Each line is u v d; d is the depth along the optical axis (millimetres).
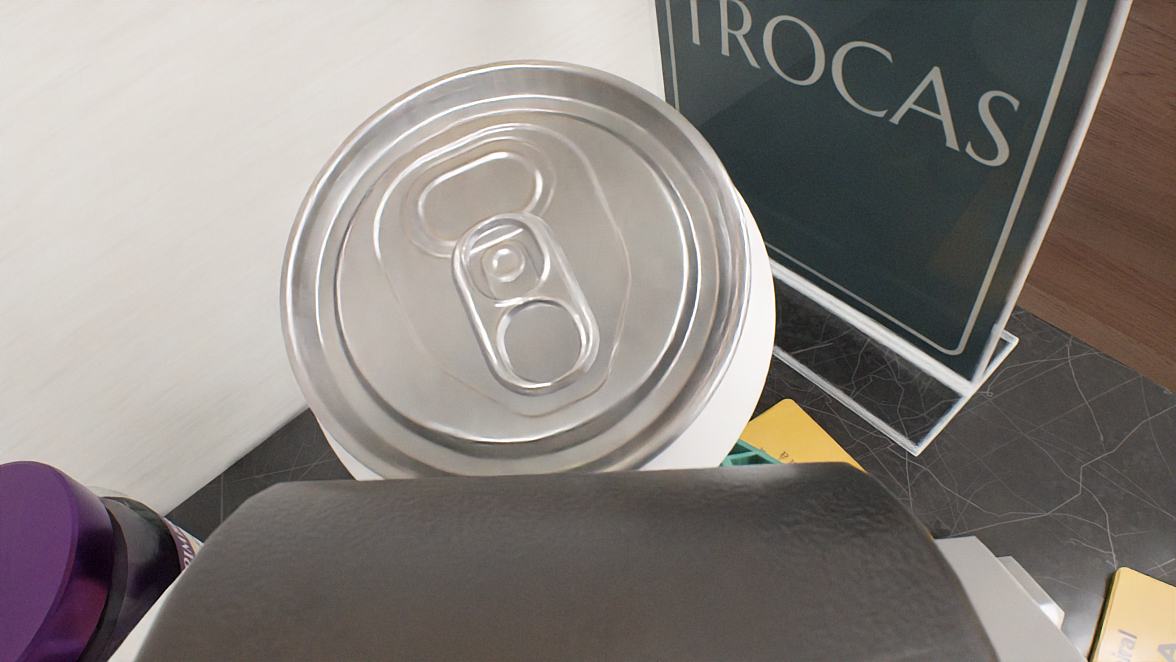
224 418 276
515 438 59
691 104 264
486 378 62
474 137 70
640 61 326
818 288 272
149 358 241
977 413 228
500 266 64
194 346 251
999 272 190
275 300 264
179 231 226
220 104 214
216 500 273
